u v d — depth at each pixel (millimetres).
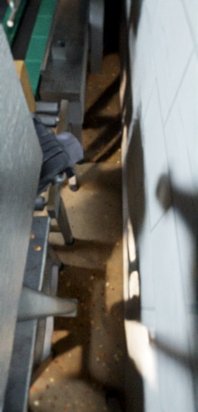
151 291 637
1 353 128
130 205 1092
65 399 991
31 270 634
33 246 662
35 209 732
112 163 1537
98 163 1535
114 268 1241
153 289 617
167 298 492
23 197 159
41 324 829
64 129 871
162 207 564
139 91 949
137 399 751
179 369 407
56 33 1139
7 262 133
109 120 1705
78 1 1285
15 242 146
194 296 364
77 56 1060
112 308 1155
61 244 1291
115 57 2042
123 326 1121
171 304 465
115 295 1182
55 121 896
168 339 473
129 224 1102
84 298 1172
